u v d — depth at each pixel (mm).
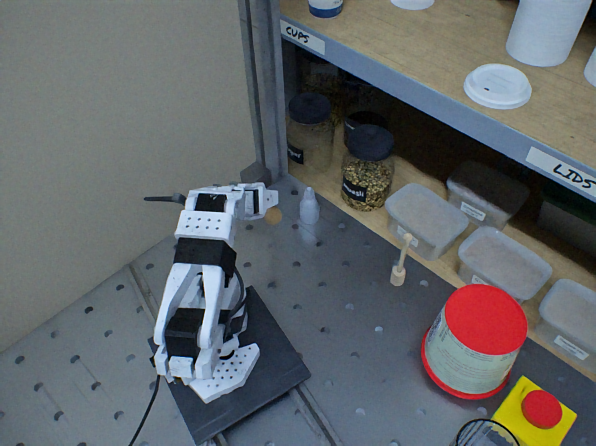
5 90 501
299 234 807
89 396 643
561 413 541
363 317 709
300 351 677
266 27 661
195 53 649
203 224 493
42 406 636
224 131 771
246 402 608
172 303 469
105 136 617
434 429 609
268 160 837
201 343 447
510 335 567
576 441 597
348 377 653
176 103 671
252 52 702
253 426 615
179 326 450
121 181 674
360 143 1005
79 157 606
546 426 534
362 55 799
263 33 663
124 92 603
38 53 505
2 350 682
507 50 794
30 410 633
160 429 615
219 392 604
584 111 695
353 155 1011
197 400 610
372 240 796
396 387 643
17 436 613
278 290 740
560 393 634
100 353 681
